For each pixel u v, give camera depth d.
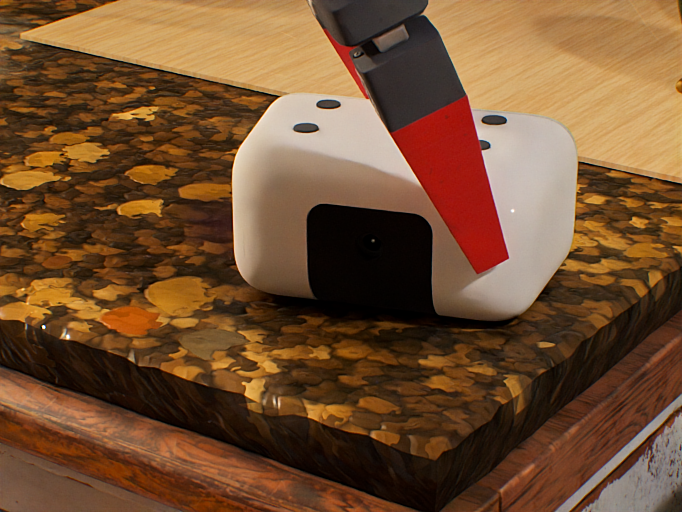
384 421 0.563
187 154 0.785
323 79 0.871
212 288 0.656
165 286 0.657
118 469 0.603
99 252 0.686
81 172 0.765
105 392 0.618
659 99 0.841
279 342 0.615
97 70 0.895
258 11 0.981
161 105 0.846
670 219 0.715
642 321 0.655
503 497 0.566
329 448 0.566
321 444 0.567
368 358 0.603
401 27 0.544
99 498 0.660
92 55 0.918
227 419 0.587
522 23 0.958
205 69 0.886
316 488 0.568
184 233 0.703
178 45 0.923
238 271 0.670
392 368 0.597
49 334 0.626
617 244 0.692
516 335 0.619
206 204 0.731
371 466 0.558
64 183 0.753
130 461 0.599
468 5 0.990
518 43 0.924
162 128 0.816
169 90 0.866
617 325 0.635
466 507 0.556
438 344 0.613
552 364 0.602
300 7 0.988
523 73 0.878
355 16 0.538
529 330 0.623
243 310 0.638
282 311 0.637
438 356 0.605
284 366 0.598
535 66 0.889
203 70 0.884
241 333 0.621
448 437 0.554
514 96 0.846
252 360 0.602
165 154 0.785
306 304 0.643
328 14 0.540
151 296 0.649
